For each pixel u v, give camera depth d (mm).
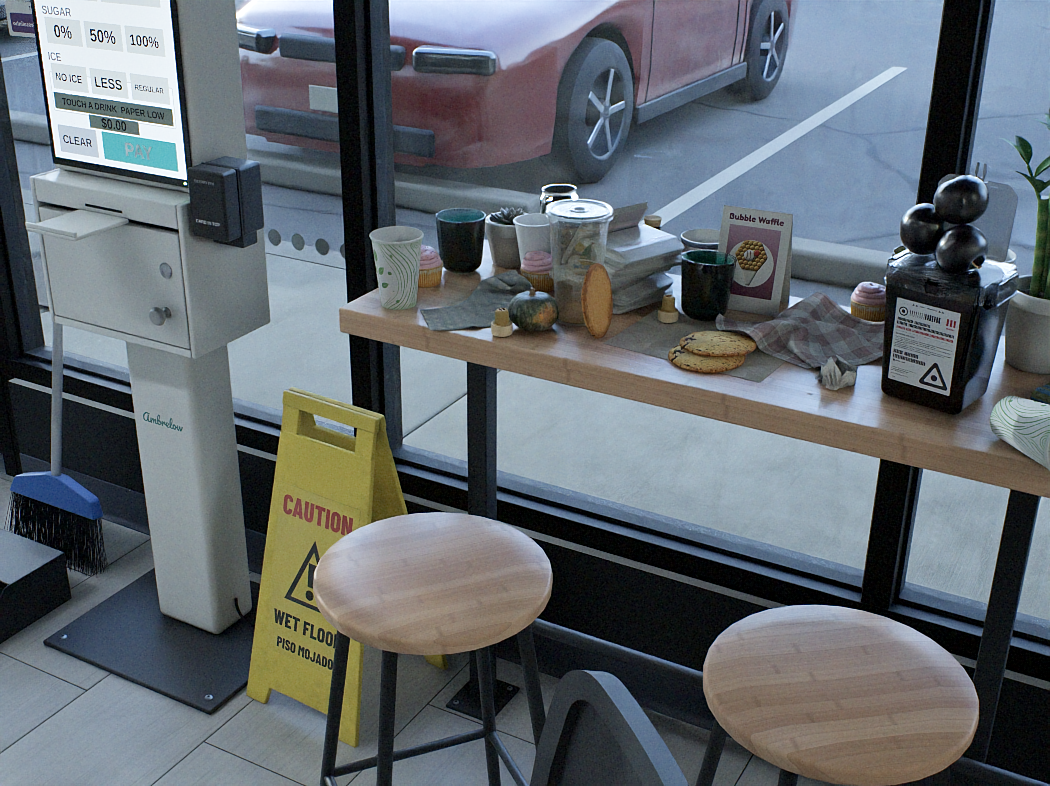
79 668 2601
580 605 2516
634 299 1895
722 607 2351
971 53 1814
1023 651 2111
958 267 1544
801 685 1539
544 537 2514
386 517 2420
